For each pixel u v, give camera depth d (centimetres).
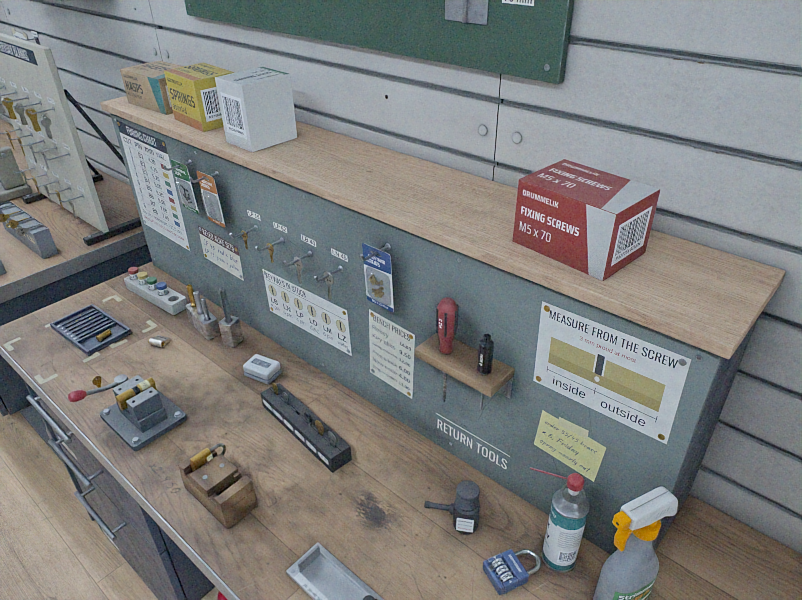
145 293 149.0
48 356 132.7
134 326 141.4
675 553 91.6
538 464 93.6
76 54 184.1
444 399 96.4
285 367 128.5
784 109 68.3
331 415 116.6
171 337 137.7
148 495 101.8
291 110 114.2
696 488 99.3
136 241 172.1
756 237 77.2
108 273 170.6
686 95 74.5
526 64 84.9
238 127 111.1
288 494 101.5
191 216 136.4
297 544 93.8
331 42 110.7
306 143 115.1
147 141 134.5
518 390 89.3
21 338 138.3
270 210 113.3
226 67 135.6
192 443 111.2
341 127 118.8
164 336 138.1
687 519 96.4
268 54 124.0
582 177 77.3
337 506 99.4
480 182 98.7
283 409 113.1
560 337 79.4
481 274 84.1
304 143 115.1
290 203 107.9
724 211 77.4
